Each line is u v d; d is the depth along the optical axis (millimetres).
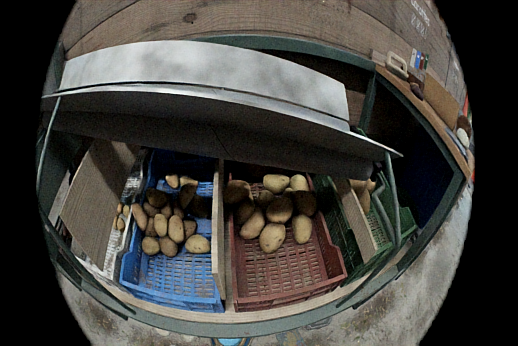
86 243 215
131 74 358
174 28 527
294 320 412
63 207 153
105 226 313
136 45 364
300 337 646
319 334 663
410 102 435
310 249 543
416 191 773
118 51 345
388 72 541
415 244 389
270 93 454
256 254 532
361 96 763
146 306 368
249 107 222
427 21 443
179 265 492
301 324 401
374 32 578
